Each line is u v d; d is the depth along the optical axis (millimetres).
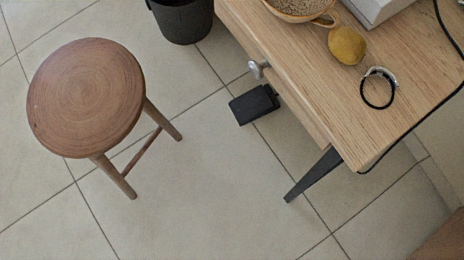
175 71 1349
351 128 493
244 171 1239
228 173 1238
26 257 1154
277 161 1247
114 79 852
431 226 1166
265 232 1179
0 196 1219
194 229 1185
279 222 1188
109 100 837
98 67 862
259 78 603
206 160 1252
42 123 823
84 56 872
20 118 1307
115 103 834
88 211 1205
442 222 1168
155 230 1185
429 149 1136
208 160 1252
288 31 538
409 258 1053
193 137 1276
